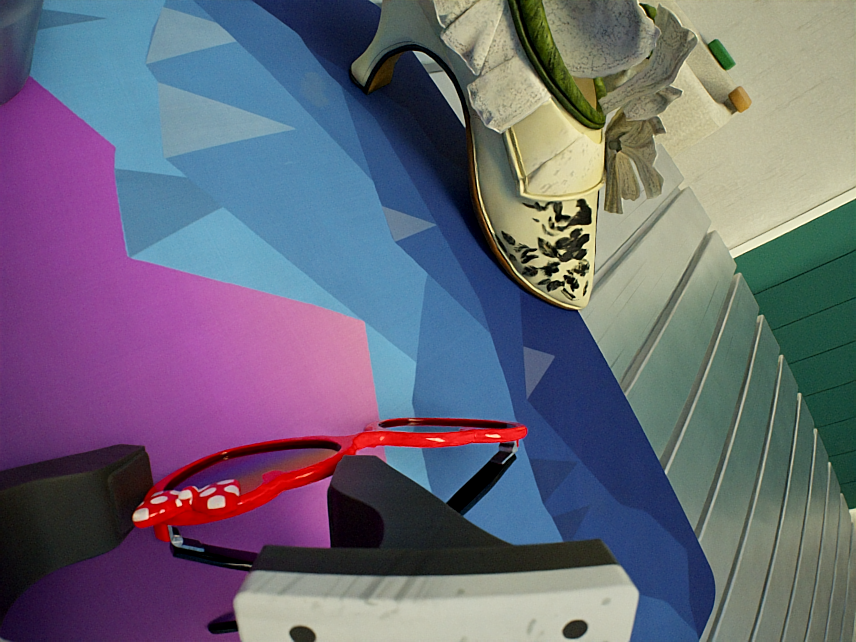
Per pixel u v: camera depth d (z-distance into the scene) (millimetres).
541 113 199
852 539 503
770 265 1027
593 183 226
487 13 178
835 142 821
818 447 502
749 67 869
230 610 132
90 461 104
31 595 102
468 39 187
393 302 212
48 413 123
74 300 139
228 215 182
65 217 144
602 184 231
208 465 139
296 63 232
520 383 237
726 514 314
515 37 181
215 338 163
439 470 194
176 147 178
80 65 163
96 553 97
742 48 859
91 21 172
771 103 874
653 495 268
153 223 163
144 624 117
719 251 489
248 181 192
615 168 237
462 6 180
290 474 115
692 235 453
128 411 138
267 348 172
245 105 204
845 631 410
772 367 474
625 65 175
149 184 167
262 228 188
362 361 193
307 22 248
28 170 141
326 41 251
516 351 244
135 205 161
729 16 844
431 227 242
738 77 894
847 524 503
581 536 224
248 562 113
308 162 213
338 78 245
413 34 211
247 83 209
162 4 197
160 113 179
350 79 250
